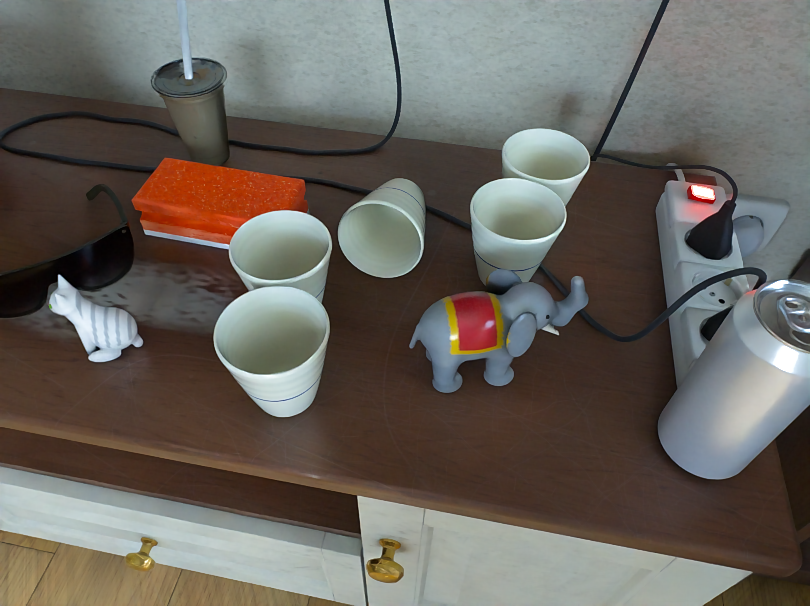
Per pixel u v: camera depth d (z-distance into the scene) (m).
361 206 0.566
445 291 0.560
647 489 0.440
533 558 0.522
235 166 0.675
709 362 0.385
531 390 0.493
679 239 0.548
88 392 0.486
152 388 0.489
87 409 0.476
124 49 0.759
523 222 0.551
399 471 0.446
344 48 0.702
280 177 0.593
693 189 0.580
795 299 0.356
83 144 0.697
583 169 0.551
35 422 0.470
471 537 0.519
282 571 0.699
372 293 0.557
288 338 0.474
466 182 0.662
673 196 0.588
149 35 0.737
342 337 0.524
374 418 0.474
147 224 0.590
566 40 0.647
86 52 0.773
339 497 0.627
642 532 0.420
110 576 0.865
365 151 0.692
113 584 0.859
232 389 0.489
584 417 0.477
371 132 0.783
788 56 0.617
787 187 0.729
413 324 0.535
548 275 0.570
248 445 0.458
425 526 0.506
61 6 0.730
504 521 0.438
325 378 0.497
